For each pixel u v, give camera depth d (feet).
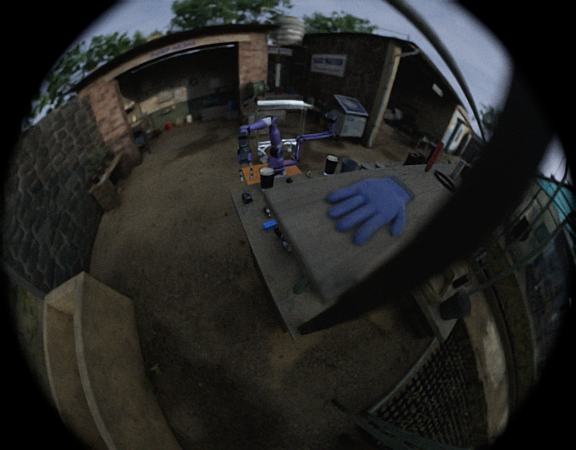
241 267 4.791
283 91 14.915
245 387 2.937
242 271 4.723
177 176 7.252
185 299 4.054
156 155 8.859
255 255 2.104
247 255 5.014
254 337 3.720
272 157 3.384
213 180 7.049
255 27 4.315
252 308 4.154
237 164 7.878
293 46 8.967
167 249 4.881
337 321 0.667
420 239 0.235
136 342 2.866
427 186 1.101
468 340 2.983
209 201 6.256
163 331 3.404
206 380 2.889
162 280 4.253
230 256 4.970
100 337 1.647
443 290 3.256
